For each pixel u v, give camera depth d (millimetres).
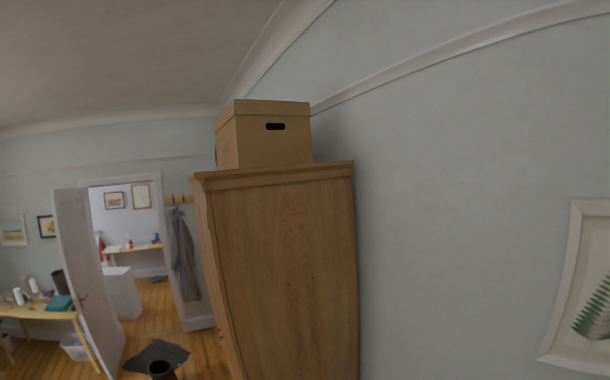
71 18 739
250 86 2114
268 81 1775
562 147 336
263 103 905
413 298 762
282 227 853
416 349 732
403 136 769
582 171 294
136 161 2512
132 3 854
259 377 788
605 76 202
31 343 1412
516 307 427
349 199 985
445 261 650
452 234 629
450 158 622
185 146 2798
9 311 1067
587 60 234
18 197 1705
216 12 1138
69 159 2106
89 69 1316
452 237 629
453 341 595
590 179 276
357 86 911
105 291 2155
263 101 905
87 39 978
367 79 851
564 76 299
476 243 557
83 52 1083
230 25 1299
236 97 2546
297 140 980
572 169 317
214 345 2436
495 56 448
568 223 326
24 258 1686
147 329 2604
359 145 972
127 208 4370
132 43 1211
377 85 833
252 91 2138
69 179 2105
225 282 756
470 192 572
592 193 272
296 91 1397
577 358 209
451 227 632
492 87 476
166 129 2689
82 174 2192
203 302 2823
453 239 626
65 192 1639
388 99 806
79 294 1522
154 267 4573
